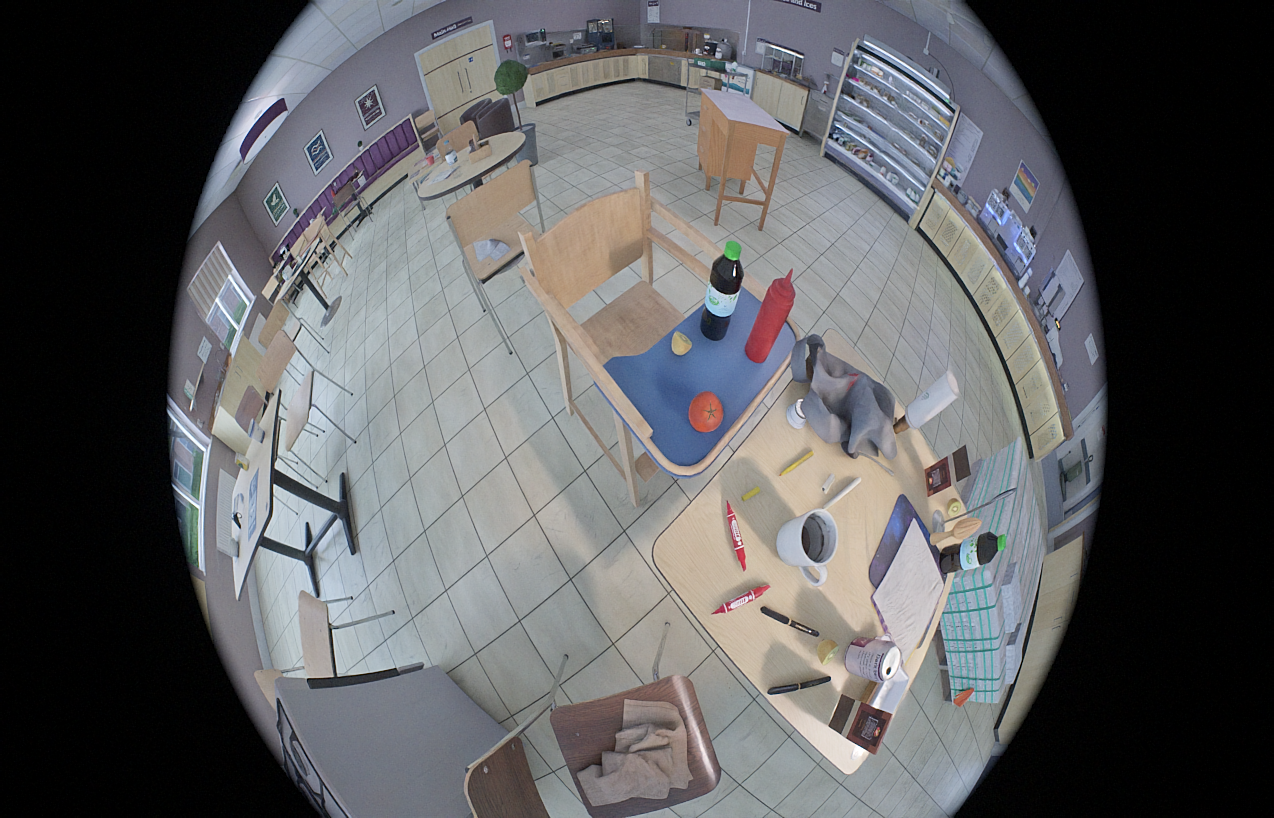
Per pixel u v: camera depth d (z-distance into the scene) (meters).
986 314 1.638
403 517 1.144
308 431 1.225
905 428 0.475
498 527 1.152
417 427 1.362
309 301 2.272
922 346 1.551
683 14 3.471
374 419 1.390
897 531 0.415
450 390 1.458
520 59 3.677
